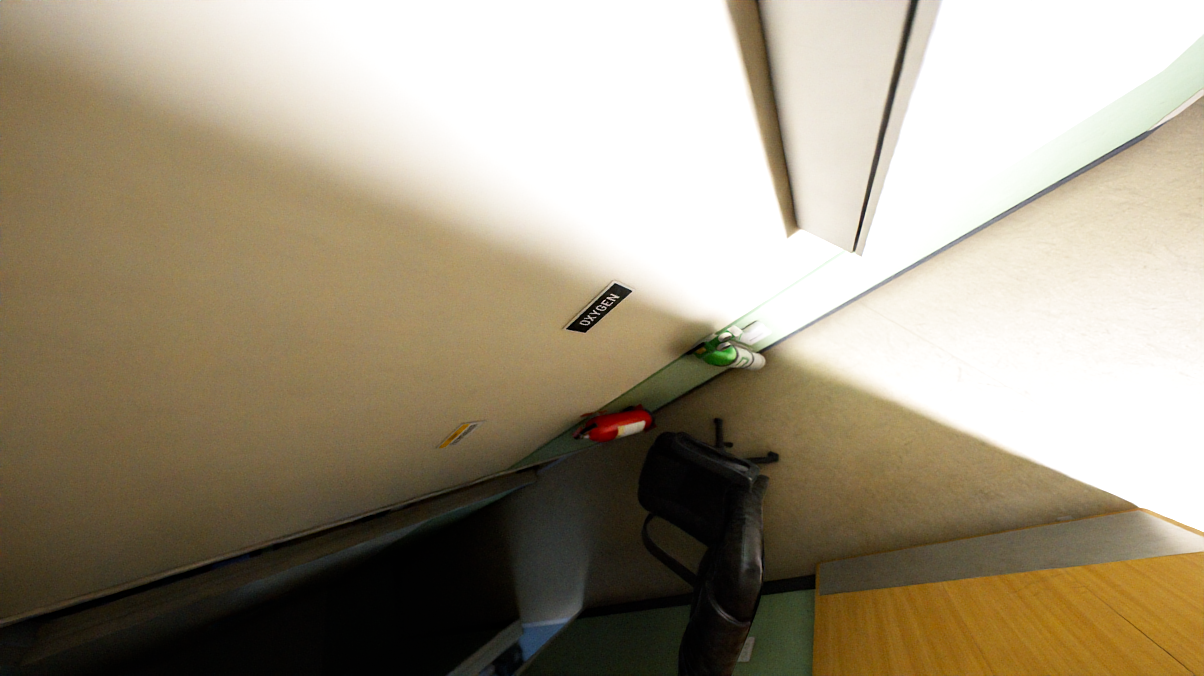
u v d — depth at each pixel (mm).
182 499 467
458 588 3165
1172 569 644
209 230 191
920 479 1107
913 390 1158
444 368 445
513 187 247
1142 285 879
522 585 2492
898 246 862
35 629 952
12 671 978
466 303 344
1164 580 631
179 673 2815
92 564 536
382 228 233
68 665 1284
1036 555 823
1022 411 982
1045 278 996
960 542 997
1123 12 200
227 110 152
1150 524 762
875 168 271
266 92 152
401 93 172
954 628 732
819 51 204
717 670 510
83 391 249
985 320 1067
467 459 984
